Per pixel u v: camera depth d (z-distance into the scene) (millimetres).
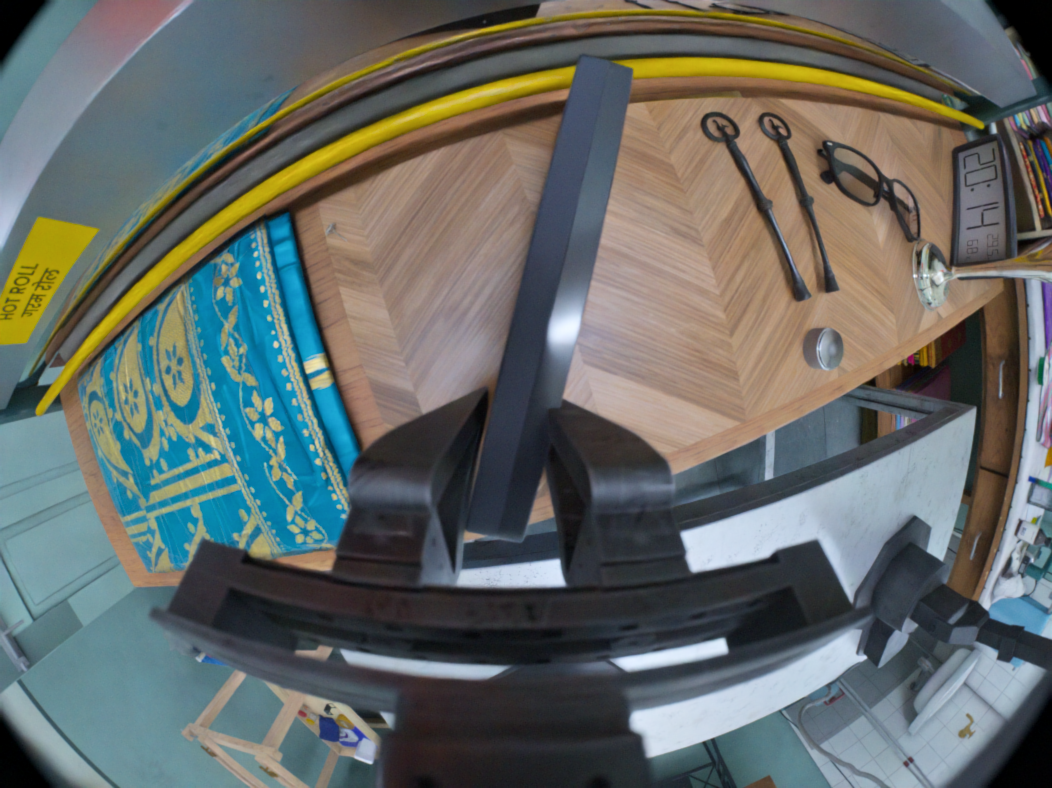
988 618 130
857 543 303
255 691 1009
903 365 874
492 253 183
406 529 68
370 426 197
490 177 176
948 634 164
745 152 172
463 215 179
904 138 161
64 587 393
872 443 331
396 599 56
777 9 87
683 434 198
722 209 179
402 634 57
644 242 182
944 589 224
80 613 406
